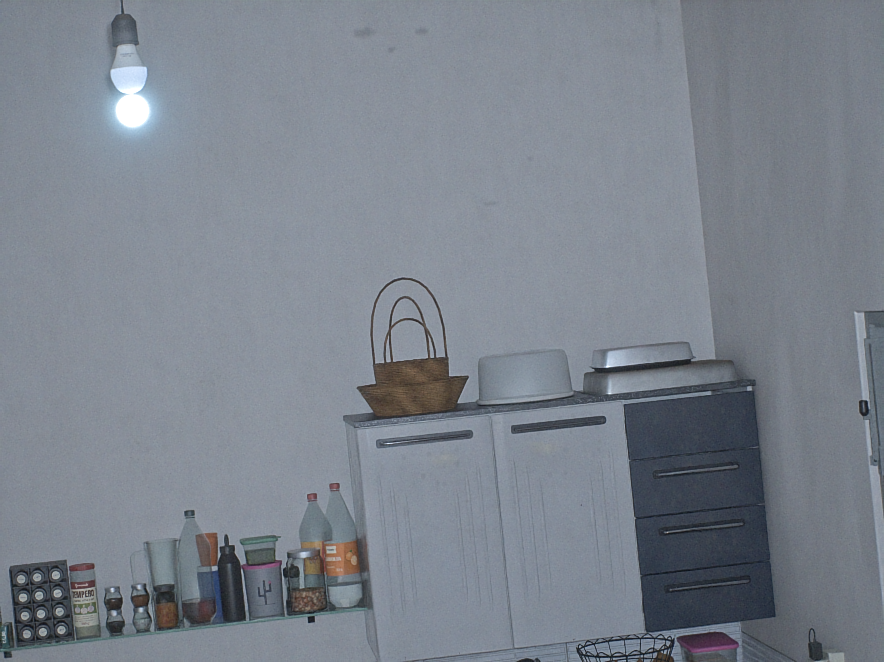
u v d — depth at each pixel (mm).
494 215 6283
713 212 6196
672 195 6346
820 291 5196
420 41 6258
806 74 5128
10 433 6118
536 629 5827
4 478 6116
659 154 6342
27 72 6124
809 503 5486
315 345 6221
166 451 6171
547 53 6302
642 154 6336
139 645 6161
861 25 4675
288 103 6212
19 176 6121
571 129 6310
